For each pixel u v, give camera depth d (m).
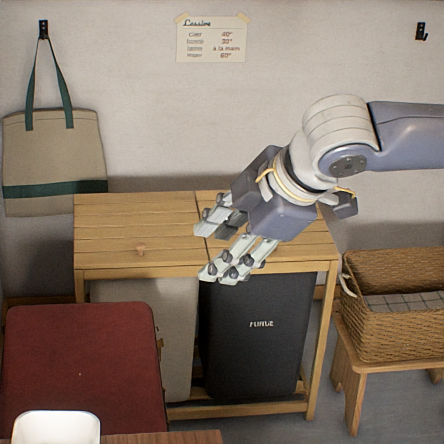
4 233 2.845
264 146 2.803
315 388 2.569
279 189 0.888
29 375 1.739
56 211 2.784
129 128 2.701
